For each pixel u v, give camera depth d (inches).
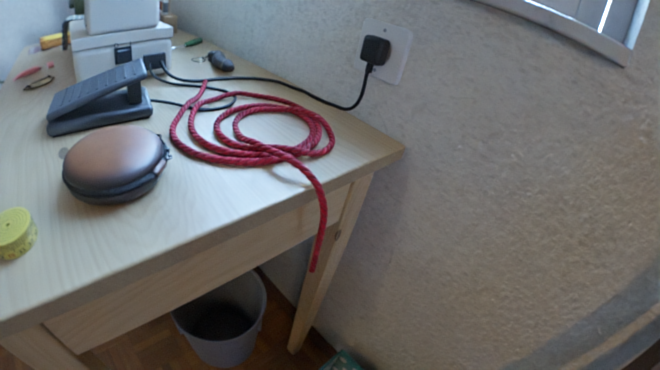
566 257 11.23
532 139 11.37
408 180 17.48
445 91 13.97
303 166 10.95
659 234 7.33
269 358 31.03
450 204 15.77
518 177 12.39
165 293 10.14
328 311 29.18
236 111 15.02
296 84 22.15
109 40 14.08
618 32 8.74
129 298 8.87
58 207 7.67
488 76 12.05
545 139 10.89
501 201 13.40
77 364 8.06
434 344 19.55
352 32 16.88
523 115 11.38
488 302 15.34
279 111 15.74
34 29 38.99
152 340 29.30
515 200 12.80
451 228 16.14
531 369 13.64
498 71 11.60
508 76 11.32
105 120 11.70
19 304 4.87
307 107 17.24
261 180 10.87
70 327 7.39
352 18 16.50
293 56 21.39
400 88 15.89
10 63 38.43
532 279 12.90
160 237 7.86
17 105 12.32
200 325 32.41
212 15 28.34
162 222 8.32
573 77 9.10
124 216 8.14
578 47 8.49
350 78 18.24
